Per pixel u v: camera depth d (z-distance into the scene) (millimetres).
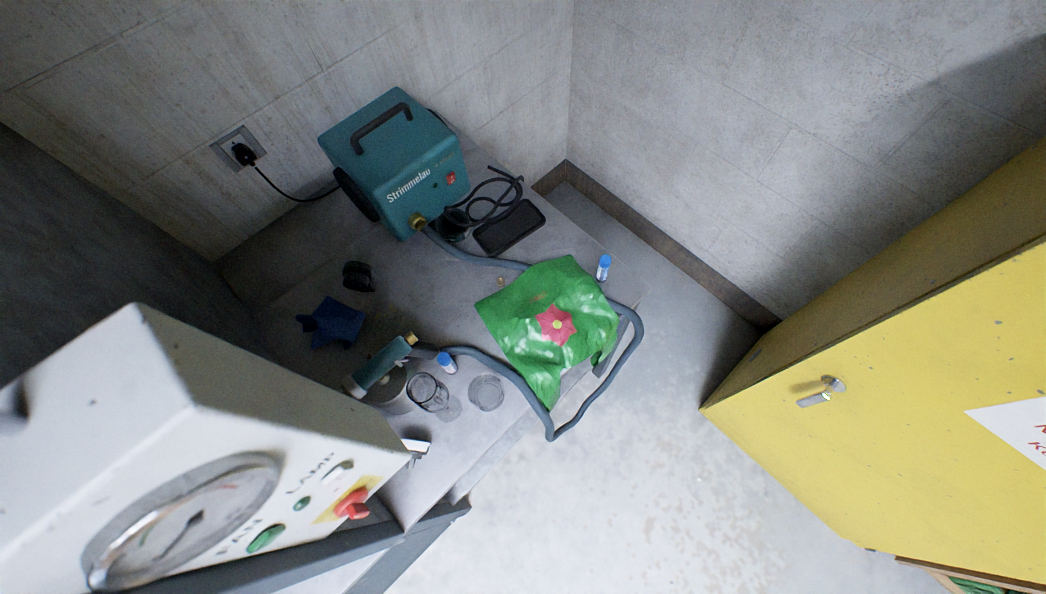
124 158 820
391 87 1130
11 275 429
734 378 1551
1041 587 1030
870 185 1083
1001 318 592
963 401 727
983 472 796
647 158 1637
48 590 236
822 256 1335
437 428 891
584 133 1829
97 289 544
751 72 1119
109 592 253
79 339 243
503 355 949
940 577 1355
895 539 1187
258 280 1064
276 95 940
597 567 1498
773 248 1463
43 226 547
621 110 1571
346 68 1011
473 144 1214
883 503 1114
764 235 1455
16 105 674
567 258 1032
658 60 1309
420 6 1039
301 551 490
